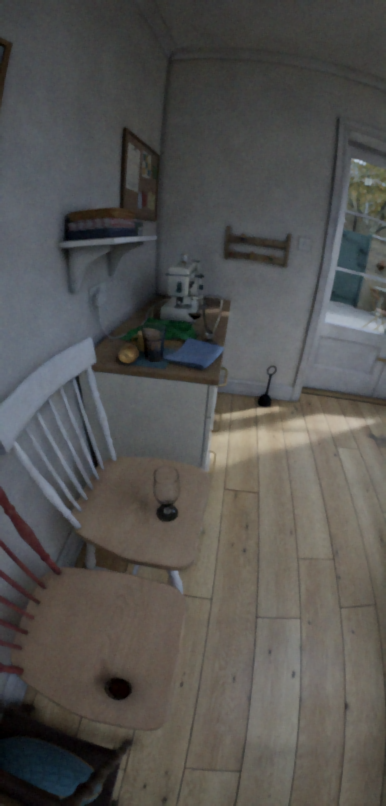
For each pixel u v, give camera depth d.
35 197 0.546
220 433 1.851
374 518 1.293
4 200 0.448
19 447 0.533
